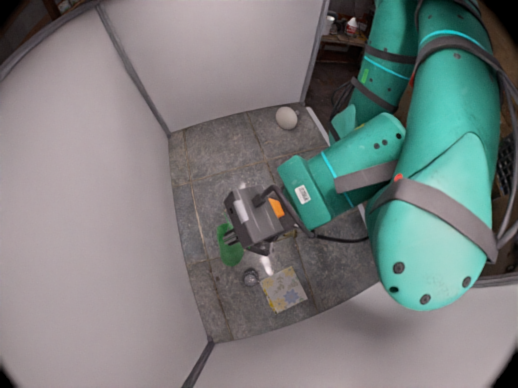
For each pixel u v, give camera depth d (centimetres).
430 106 7.9
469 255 5.0
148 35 37.1
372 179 18.2
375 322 35.1
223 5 35.9
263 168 79.2
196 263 66.2
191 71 58.5
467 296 16.6
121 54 37.7
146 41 38.9
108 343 16.2
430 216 7.0
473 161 5.0
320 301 60.6
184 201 74.5
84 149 24.8
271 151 82.1
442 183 6.5
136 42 37.4
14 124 7.2
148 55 44.4
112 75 34.9
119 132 39.5
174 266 55.3
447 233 6.2
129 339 21.4
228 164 80.0
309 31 51.0
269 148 82.6
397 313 32.8
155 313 33.8
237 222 20.5
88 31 18.7
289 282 63.2
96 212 26.2
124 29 30.6
